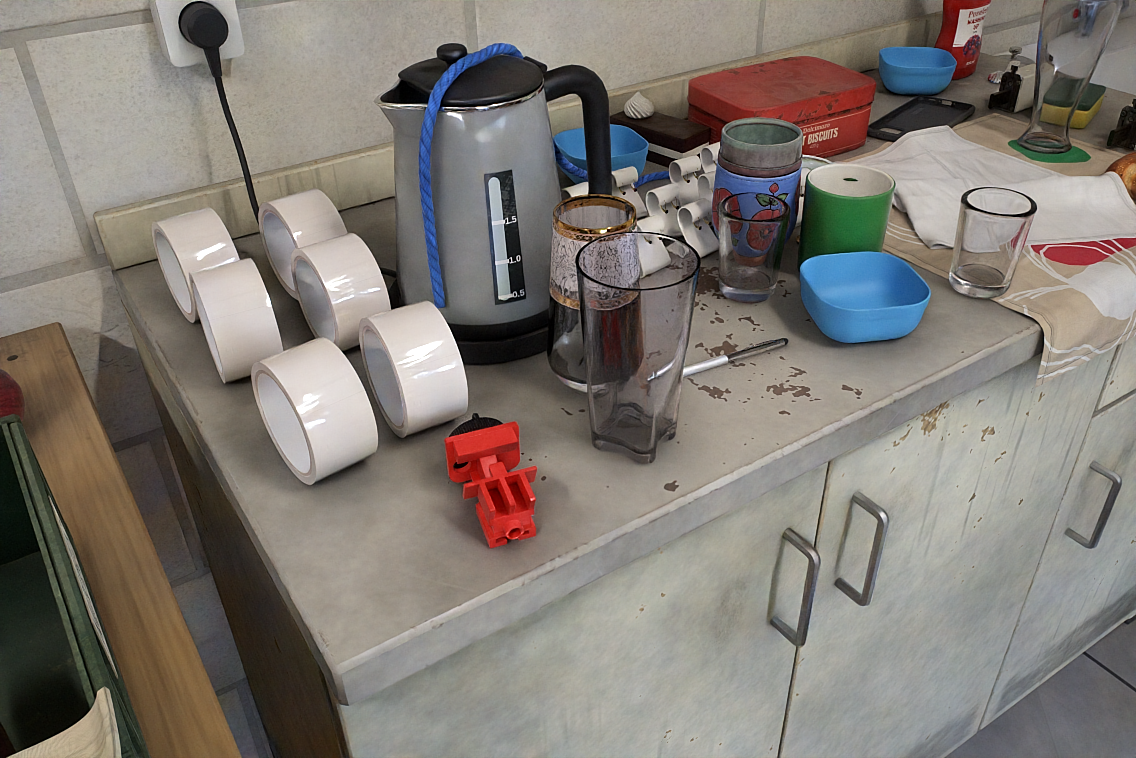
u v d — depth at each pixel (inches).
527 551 24.78
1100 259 37.01
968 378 32.09
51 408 33.04
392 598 23.55
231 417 29.78
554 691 28.94
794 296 35.22
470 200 29.46
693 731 35.34
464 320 31.47
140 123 36.97
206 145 38.75
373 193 42.40
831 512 33.27
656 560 28.65
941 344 32.39
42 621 24.60
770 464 27.80
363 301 30.85
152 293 36.34
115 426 42.32
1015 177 43.43
